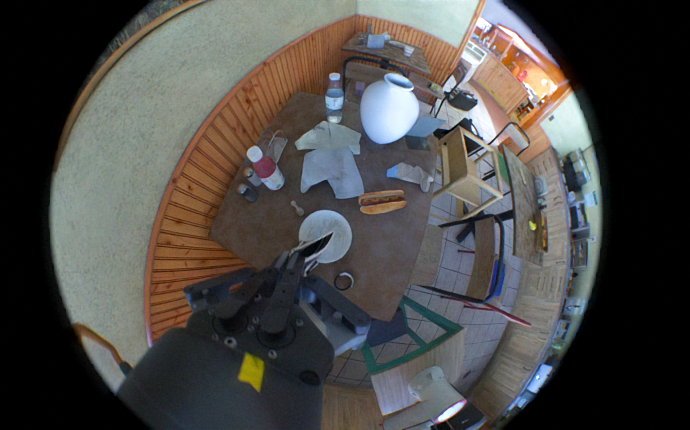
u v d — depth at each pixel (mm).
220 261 641
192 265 457
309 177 496
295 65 582
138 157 173
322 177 500
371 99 356
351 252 459
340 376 933
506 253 1071
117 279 133
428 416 122
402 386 306
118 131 91
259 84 461
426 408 155
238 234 481
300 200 498
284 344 56
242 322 63
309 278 111
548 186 604
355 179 486
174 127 243
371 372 349
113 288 112
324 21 493
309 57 638
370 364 395
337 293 96
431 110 1419
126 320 126
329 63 901
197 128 319
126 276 167
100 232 92
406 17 548
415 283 688
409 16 521
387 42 814
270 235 477
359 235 469
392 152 527
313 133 541
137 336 145
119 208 148
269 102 578
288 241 472
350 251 460
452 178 660
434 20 427
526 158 1003
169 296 336
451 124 1447
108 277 102
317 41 593
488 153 610
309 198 498
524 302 687
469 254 1116
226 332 55
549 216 588
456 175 625
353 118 565
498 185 530
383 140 477
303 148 536
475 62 1073
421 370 319
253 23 222
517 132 560
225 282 93
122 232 162
